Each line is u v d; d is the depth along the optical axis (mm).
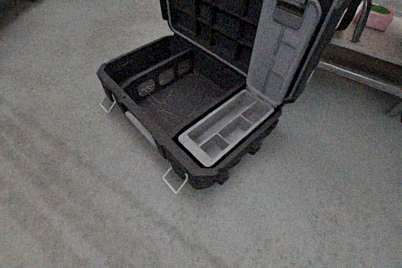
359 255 469
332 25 365
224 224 507
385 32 762
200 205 534
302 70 470
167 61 686
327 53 948
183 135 513
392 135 675
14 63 872
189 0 655
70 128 672
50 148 625
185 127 535
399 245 481
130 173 582
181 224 505
